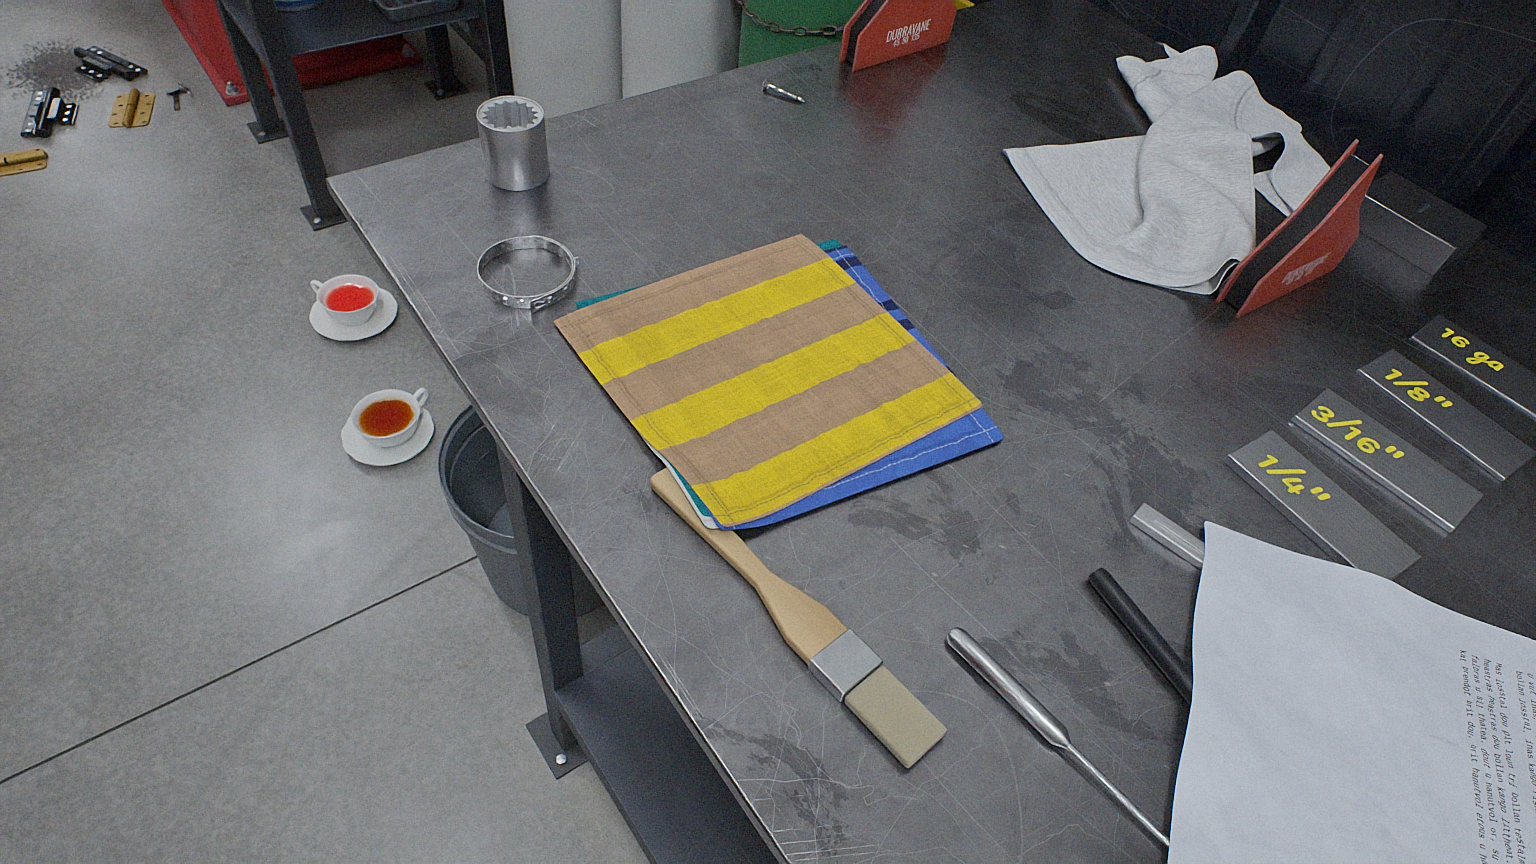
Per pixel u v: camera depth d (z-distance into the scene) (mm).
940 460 512
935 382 548
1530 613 492
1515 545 521
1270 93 841
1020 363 572
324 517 1479
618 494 478
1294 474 529
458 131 2168
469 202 613
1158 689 441
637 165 659
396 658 1344
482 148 613
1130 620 454
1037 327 595
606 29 1463
